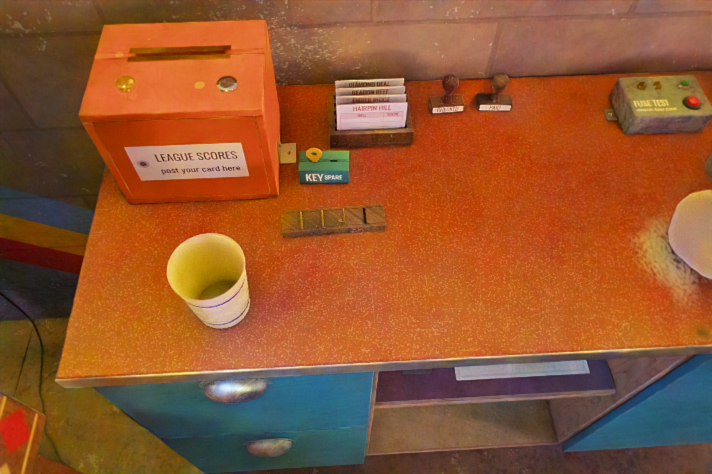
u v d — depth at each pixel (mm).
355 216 794
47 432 1511
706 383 937
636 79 907
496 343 707
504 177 850
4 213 1226
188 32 747
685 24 900
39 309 1635
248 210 815
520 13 864
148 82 696
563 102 937
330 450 1225
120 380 692
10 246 1339
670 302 739
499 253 778
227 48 729
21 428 623
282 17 846
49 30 842
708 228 700
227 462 1273
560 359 720
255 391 776
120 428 1518
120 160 737
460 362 708
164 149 723
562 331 716
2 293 1539
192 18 838
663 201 828
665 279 758
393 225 802
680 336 714
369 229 791
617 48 933
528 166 862
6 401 597
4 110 972
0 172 1110
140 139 705
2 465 585
